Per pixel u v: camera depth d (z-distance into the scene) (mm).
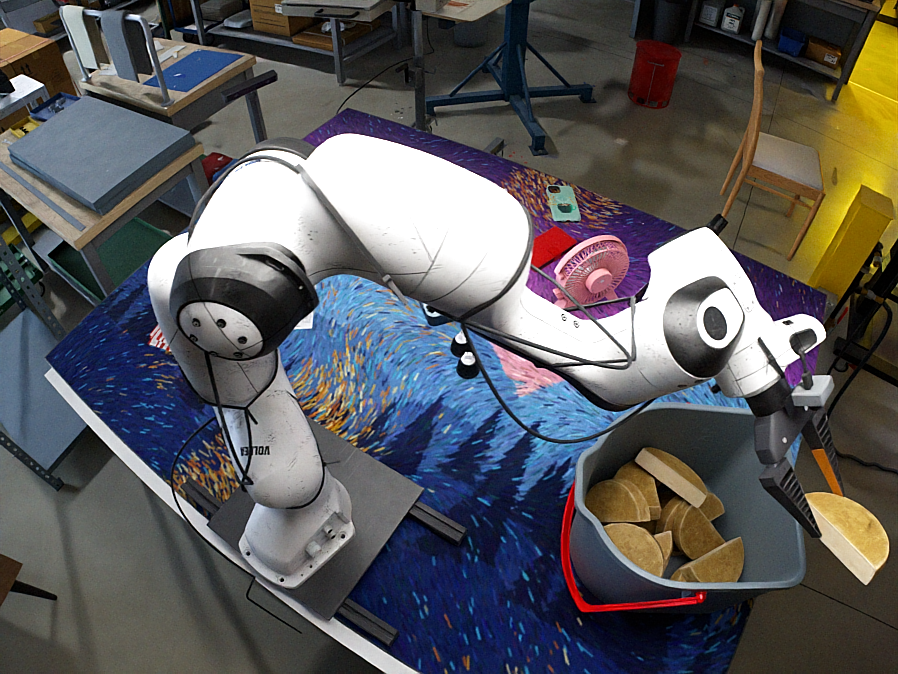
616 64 4018
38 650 1443
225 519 951
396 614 891
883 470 1899
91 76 2234
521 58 3140
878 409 2093
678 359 476
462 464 1075
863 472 1907
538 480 1054
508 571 942
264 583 916
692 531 877
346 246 397
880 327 2394
